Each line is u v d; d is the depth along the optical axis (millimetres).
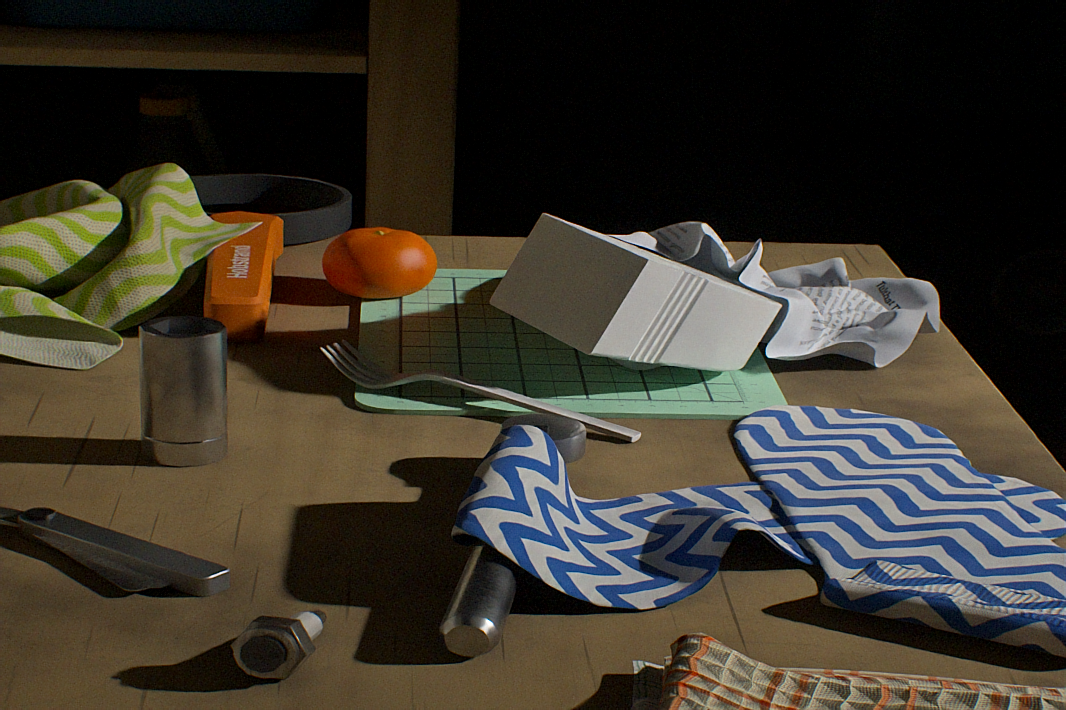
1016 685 705
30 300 1040
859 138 3981
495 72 4749
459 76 4749
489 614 719
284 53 1724
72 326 1052
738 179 4874
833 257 1241
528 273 1006
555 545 780
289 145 2785
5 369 994
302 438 920
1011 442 947
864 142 3947
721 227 4626
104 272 1075
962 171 3808
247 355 1027
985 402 999
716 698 635
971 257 3540
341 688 696
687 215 4719
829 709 643
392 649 725
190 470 878
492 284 1151
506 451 810
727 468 903
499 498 778
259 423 936
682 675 642
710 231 1055
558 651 728
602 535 821
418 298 1121
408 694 694
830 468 897
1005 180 3819
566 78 4763
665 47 4747
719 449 925
